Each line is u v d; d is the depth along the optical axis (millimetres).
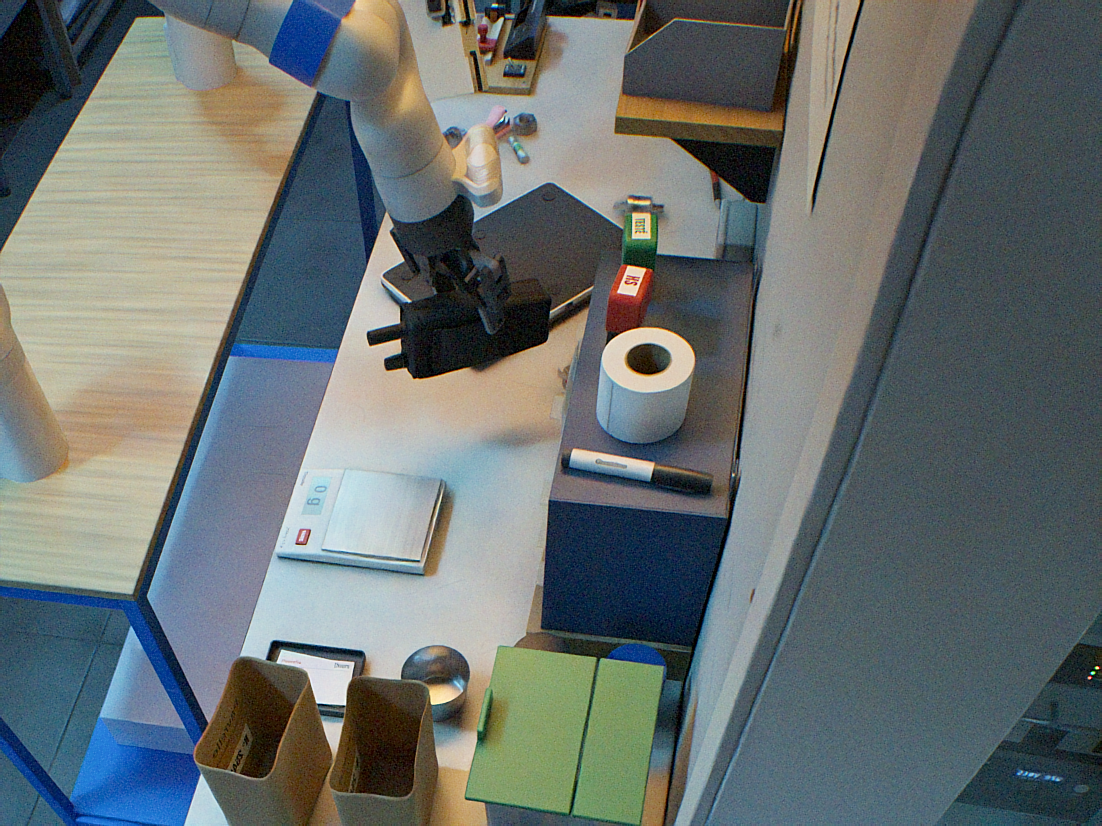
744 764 623
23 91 3279
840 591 475
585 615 1074
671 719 1113
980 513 414
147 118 1661
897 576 458
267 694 1068
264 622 1222
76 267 1520
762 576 549
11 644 2355
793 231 752
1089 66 269
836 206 544
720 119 931
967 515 417
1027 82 274
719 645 838
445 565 1227
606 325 971
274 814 1020
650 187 1456
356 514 1241
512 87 1569
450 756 1124
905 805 623
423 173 944
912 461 401
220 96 1664
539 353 1345
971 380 361
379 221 2796
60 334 1464
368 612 1212
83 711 2261
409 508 1236
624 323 962
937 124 291
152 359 1423
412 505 1237
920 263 330
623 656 1047
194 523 2114
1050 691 1397
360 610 1214
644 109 946
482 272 1027
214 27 814
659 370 945
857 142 493
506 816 1088
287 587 1239
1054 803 1636
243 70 1691
